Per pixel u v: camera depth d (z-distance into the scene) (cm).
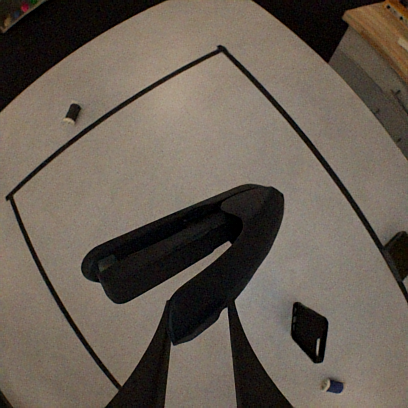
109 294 16.9
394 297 47.4
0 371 44.2
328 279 48.7
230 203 24.3
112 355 46.3
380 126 54.4
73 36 156.6
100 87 56.9
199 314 12.4
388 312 46.9
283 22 154.7
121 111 55.5
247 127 54.3
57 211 51.7
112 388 44.8
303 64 57.4
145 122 54.8
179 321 11.6
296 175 52.4
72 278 49.2
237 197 25.7
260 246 17.3
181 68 57.2
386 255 47.8
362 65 69.1
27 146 54.7
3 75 153.7
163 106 55.4
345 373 44.7
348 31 63.7
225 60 57.5
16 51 158.2
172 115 55.0
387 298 47.4
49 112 56.1
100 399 44.2
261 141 53.7
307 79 56.5
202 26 59.8
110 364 45.9
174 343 11.1
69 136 54.7
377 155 53.1
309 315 40.6
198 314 12.3
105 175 52.9
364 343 45.8
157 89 56.3
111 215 51.4
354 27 57.9
